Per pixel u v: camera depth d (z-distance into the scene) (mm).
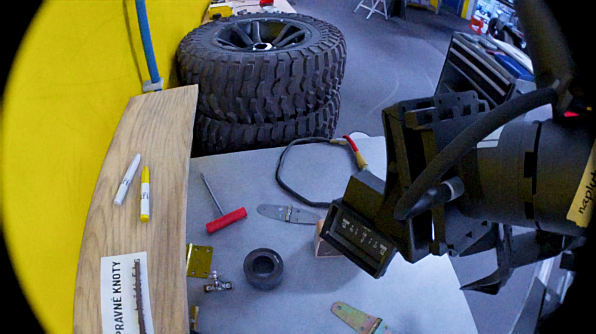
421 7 6579
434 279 473
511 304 1134
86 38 294
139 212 311
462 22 6278
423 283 469
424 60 3433
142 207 303
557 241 256
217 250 514
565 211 65
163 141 404
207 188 613
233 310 431
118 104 440
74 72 273
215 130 966
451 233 135
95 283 233
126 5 430
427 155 138
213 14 1505
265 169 668
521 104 66
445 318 411
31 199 177
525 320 329
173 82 893
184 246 297
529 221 89
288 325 418
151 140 405
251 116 891
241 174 654
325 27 1012
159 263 267
